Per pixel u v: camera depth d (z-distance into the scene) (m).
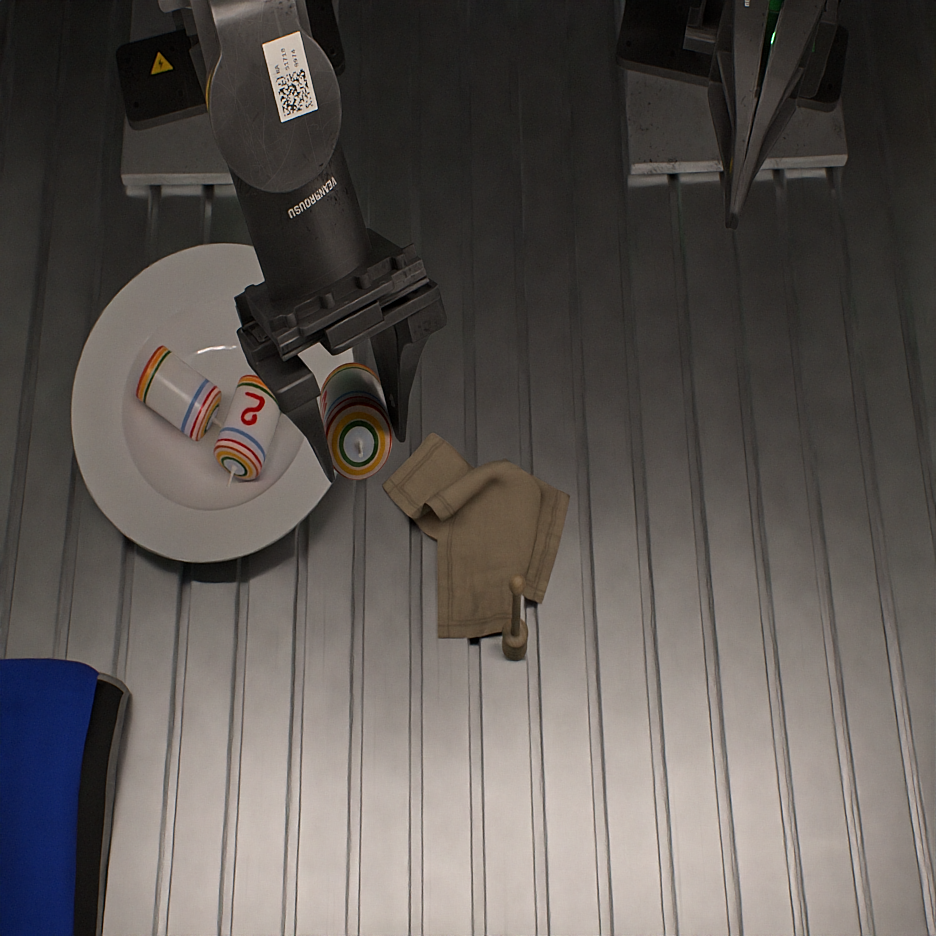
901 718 1.041
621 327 1.147
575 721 1.030
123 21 1.262
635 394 1.138
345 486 1.100
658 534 1.082
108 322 1.109
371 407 0.759
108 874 0.997
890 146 1.204
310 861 0.998
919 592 1.063
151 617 1.064
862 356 1.134
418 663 1.060
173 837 1.006
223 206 1.193
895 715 1.030
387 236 1.181
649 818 1.005
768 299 1.154
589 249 1.174
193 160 1.195
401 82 1.237
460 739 1.027
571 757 1.021
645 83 1.217
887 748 1.021
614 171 1.201
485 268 1.169
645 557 1.088
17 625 1.063
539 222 1.184
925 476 1.109
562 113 1.237
